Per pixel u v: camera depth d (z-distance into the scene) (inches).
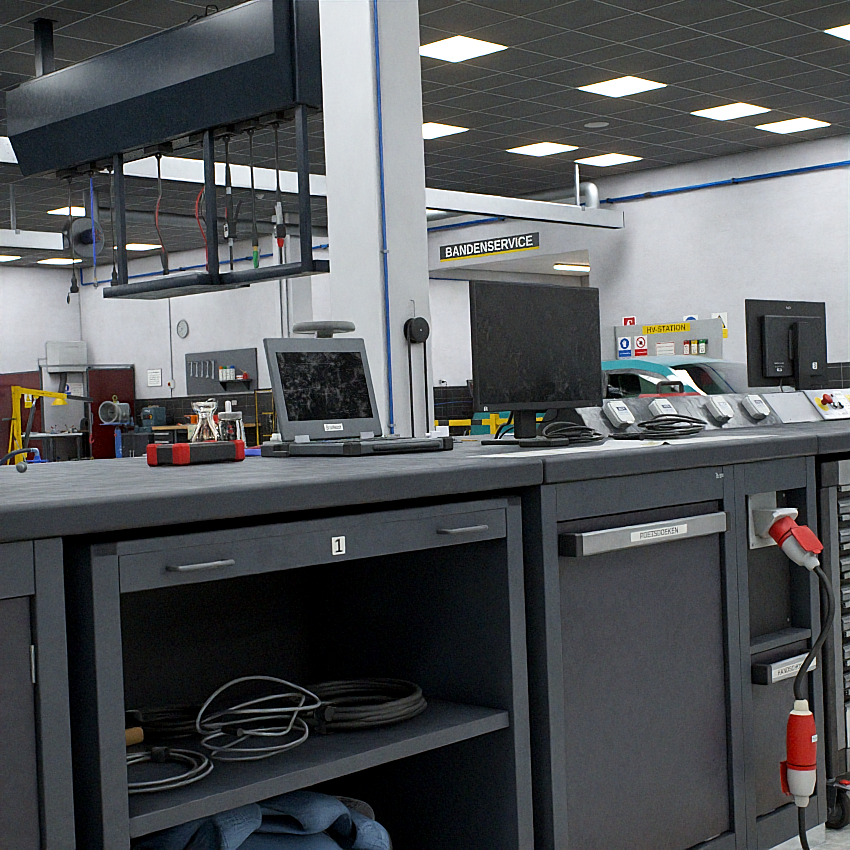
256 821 92.24
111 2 368.33
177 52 324.59
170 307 949.12
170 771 89.49
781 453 128.85
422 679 109.35
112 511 77.21
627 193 683.04
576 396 146.42
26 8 370.75
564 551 106.45
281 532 87.15
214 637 111.02
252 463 116.20
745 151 635.21
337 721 98.13
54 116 362.49
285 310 778.28
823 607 136.44
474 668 105.48
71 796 75.60
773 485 128.72
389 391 284.50
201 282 327.48
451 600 106.86
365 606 113.53
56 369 997.80
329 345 135.63
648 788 114.59
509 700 103.18
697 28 417.65
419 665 109.52
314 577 117.74
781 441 128.92
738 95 514.45
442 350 926.68
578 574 108.42
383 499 92.30
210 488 82.27
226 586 111.97
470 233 755.86
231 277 326.91
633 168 670.56
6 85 455.23
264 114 315.03
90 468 119.14
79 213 745.75
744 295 639.93
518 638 103.43
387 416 284.78
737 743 123.51
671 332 599.11
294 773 88.20
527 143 594.33
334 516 90.69
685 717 118.60
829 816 139.06
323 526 89.69
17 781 73.83
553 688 105.25
